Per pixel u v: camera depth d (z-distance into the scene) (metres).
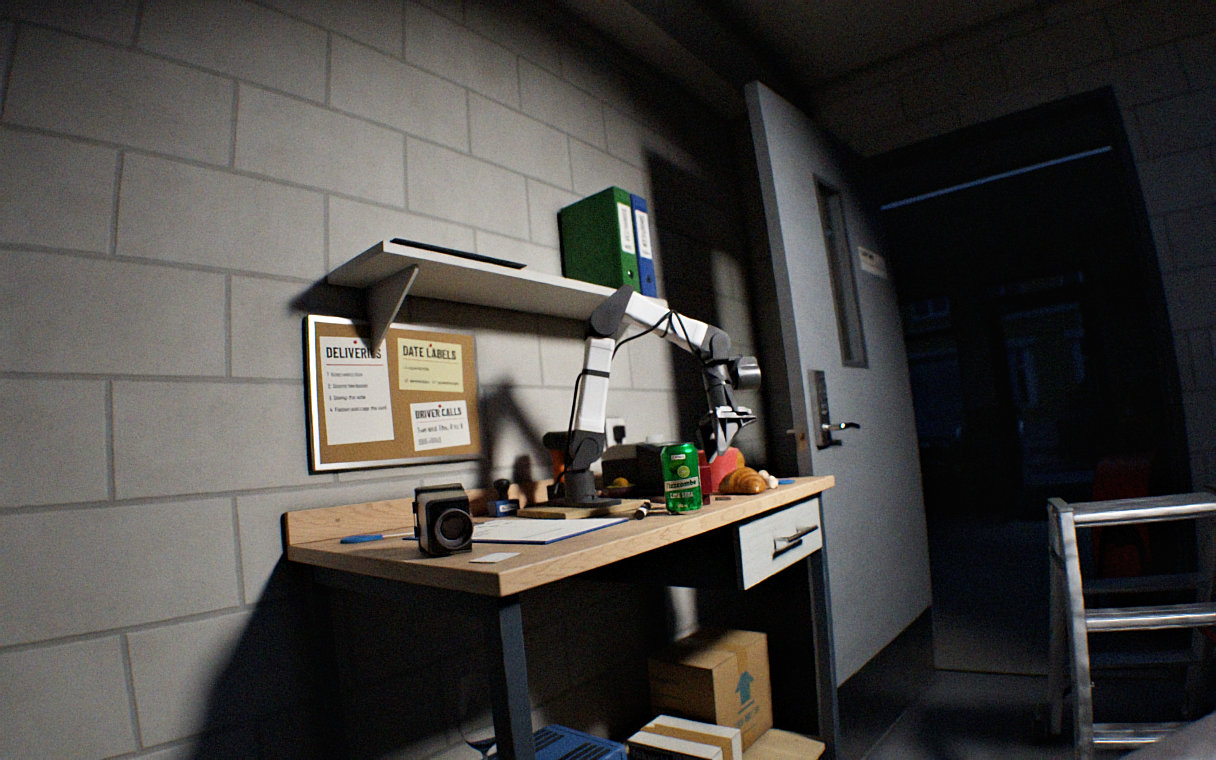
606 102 2.039
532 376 1.596
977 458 5.638
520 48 1.731
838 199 2.024
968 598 3.046
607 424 1.784
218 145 1.037
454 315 1.426
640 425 1.930
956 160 3.540
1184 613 1.052
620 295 1.265
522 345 1.583
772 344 2.660
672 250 2.229
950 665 2.237
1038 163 3.499
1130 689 1.698
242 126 1.076
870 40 2.177
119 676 0.808
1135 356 4.609
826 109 2.486
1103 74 1.785
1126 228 4.823
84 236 0.851
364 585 0.909
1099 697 1.706
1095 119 2.968
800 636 2.540
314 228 1.177
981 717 1.774
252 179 1.085
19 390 0.761
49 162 0.813
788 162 1.774
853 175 2.159
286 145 1.145
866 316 2.028
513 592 0.675
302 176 1.167
